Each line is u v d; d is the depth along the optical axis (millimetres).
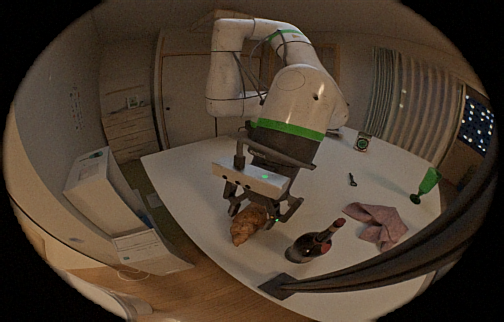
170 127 2223
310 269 201
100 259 453
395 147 777
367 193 410
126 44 1175
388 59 895
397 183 441
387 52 830
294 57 332
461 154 1130
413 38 410
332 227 166
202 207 368
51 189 247
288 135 214
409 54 658
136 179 1684
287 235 295
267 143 226
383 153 682
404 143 1291
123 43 1125
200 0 517
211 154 616
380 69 1053
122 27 631
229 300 494
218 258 233
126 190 941
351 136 880
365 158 623
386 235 224
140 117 1823
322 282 61
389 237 217
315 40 1499
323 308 88
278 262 227
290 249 229
